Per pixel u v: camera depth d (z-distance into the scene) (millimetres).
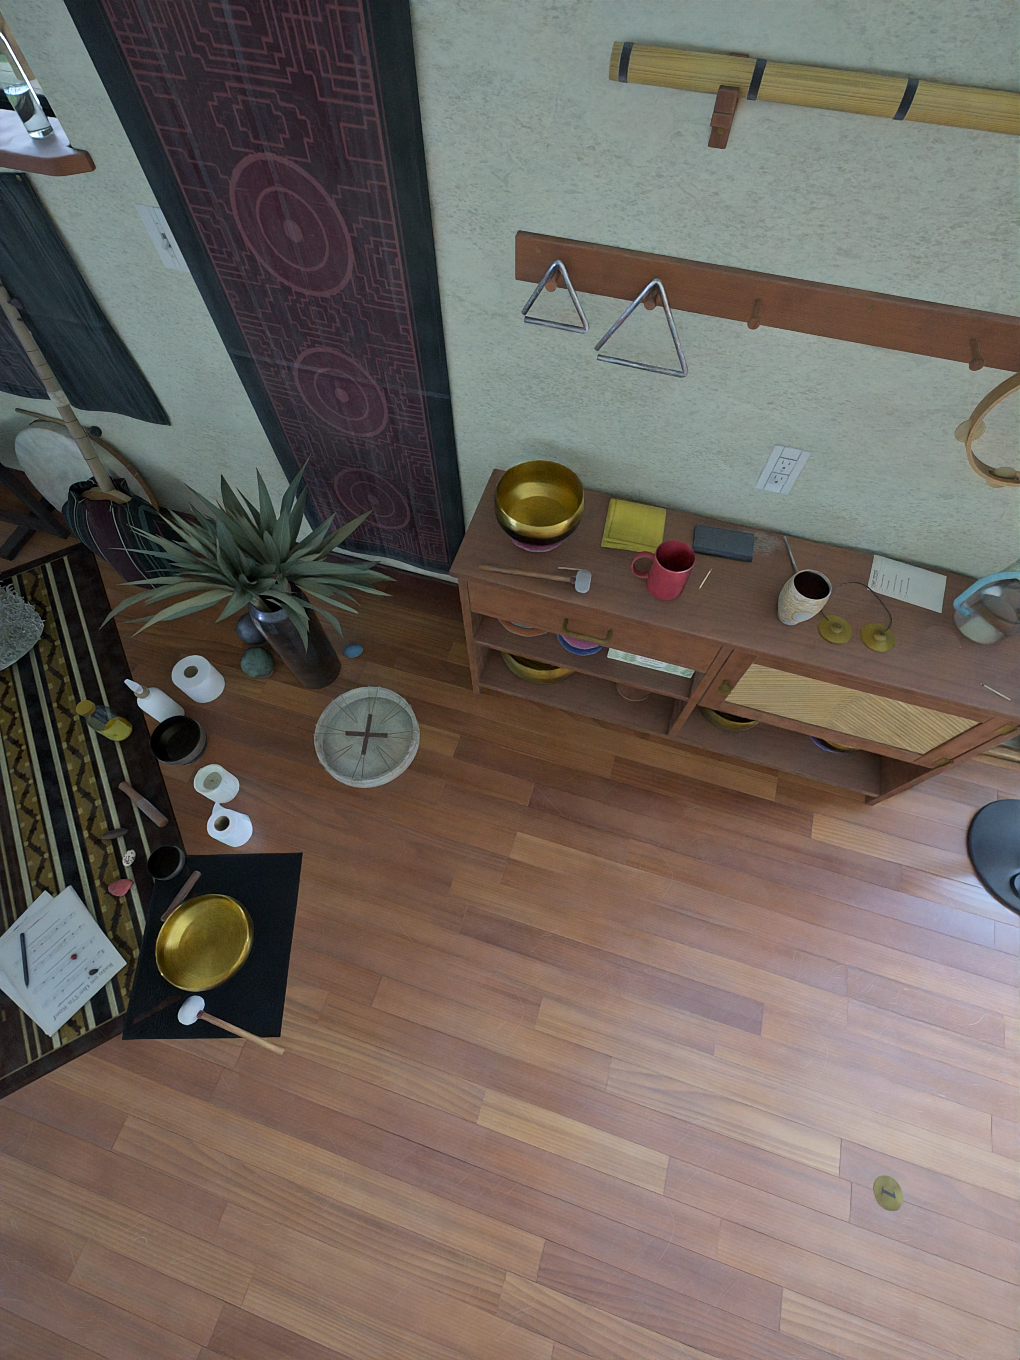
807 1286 1293
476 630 1591
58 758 1808
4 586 2038
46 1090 1453
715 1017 1513
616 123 835
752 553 1316
